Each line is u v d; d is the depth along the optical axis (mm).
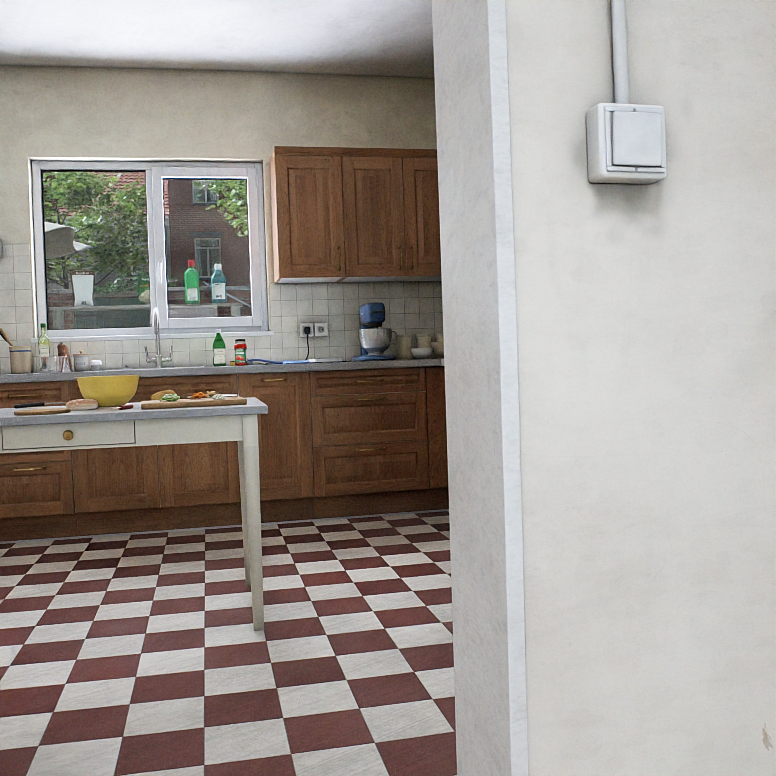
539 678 891
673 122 909
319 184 4822
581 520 897
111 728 2054
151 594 3274
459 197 977
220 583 3411
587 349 893
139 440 2693
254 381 4522
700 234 920
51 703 2217
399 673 2370
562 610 894
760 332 940
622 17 872
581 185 886
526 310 876
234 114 5027
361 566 3620
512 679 878
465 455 997
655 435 914
